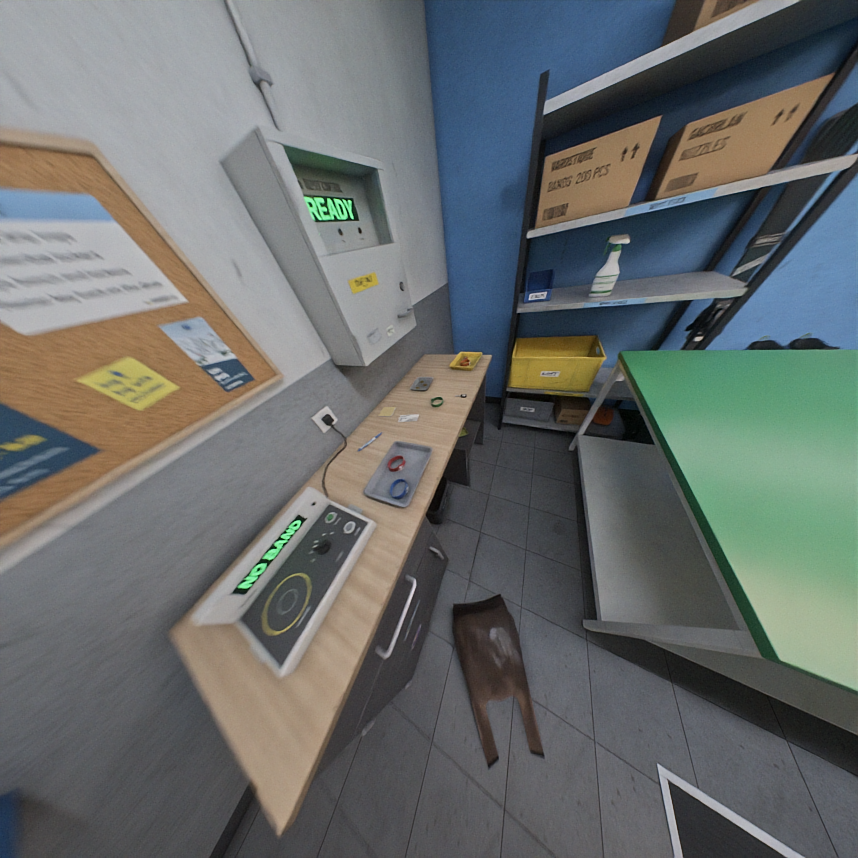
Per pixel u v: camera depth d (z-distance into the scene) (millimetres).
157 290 376
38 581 332
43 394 302
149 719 481
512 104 947
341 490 693
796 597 365
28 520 307
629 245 1104
